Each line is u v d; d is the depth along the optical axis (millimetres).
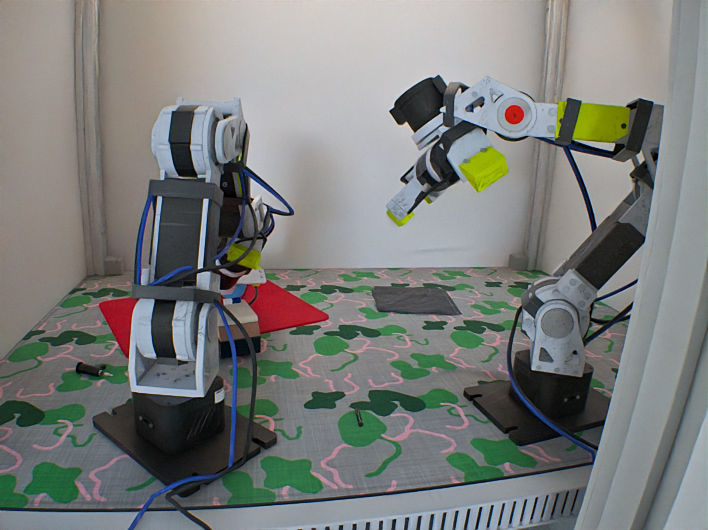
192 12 1006
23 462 457
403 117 577
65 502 412
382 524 441
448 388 668
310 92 1103
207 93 1061
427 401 633
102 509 413
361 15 1075
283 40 1060
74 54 944
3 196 676
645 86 894
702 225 234
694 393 251
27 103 742
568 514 485
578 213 1135
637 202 507
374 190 1195
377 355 761
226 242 748
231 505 436
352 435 554
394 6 1082
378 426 573
